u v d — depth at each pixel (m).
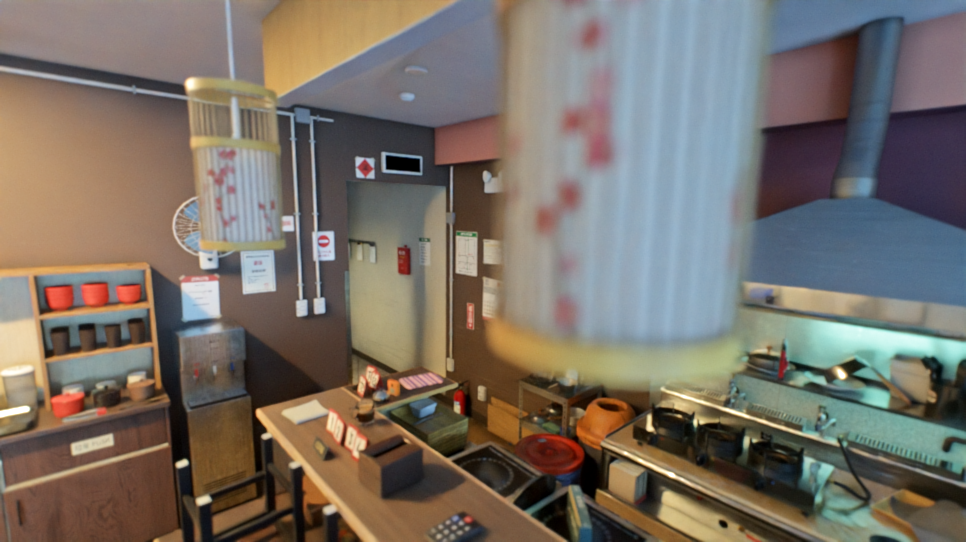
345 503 1.371
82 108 2.561
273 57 1.785
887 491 2.007
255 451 3.426
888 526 1.779
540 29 0.301
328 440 1.741
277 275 3.378
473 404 4.367
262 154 1.195
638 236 0.298
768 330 2.405
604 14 0.284
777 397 2.402
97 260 2.681
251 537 1.728
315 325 3.622
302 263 3.492
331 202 3.589
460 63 2.340
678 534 2.135
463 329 4.379
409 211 4.907
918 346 1.979
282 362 3.481
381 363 5.689
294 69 1.637
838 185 1.807
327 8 1.397
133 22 1.904
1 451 2.172
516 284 0.341
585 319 0.315
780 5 1.652
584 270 0.311
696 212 0.300
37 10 1.811
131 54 2.305
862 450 2.100
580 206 0.297
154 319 2.704
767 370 2.192
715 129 0.289
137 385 2.575
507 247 0.352
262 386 3.402
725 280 0.330
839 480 2.081
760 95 0.313
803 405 2.318
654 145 0.289
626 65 0.284
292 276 3.453
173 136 2.854
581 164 0.293
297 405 2.047
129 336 2.812
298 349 3.552
